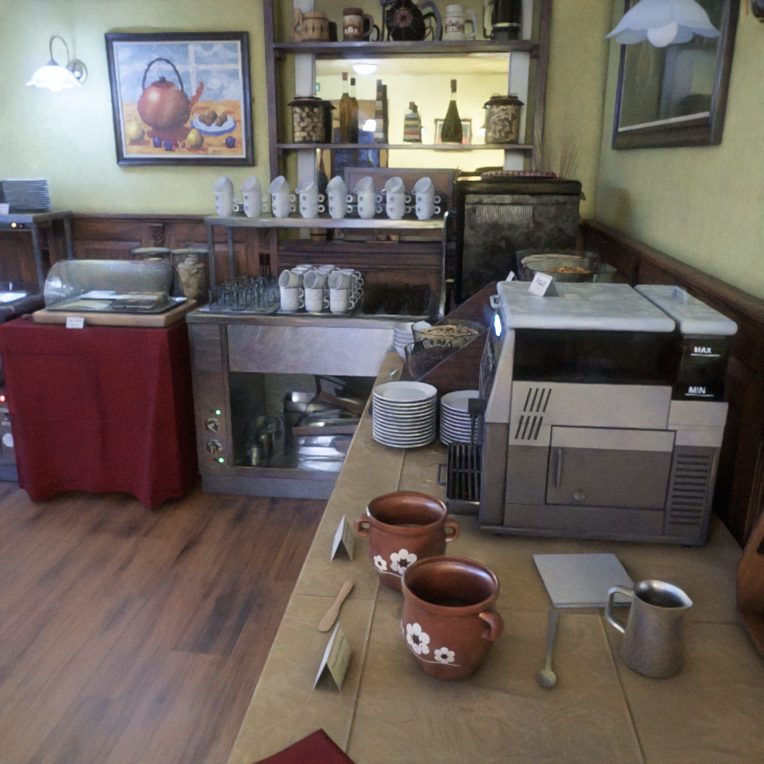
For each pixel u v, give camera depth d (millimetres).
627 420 1360
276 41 3555
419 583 1122
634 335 1438
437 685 1060
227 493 3371
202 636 2373
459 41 3296
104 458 3204
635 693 1046
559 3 3282
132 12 3492
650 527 1419
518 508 1438
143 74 3561
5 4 3545
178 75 3545
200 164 3645
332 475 3265
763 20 1563
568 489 1414
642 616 1071
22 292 3545
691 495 1390
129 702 2085
